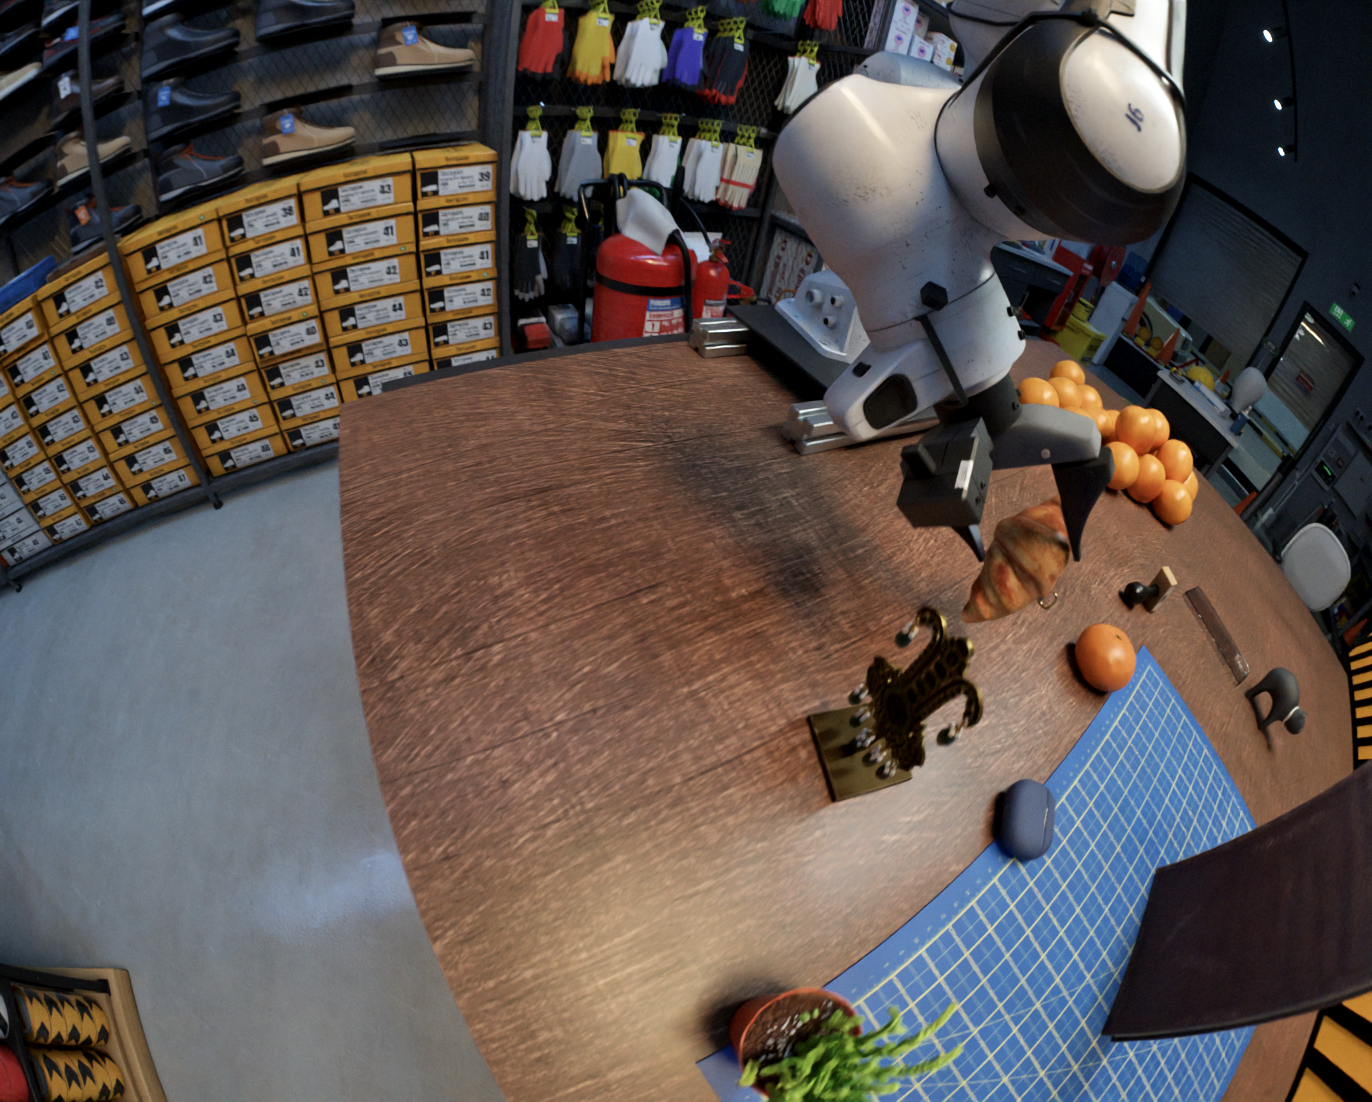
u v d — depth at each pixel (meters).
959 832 0.284
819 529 0.453
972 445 0.229
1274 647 0.477
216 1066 0.388
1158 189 0.101
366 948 0.699
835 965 0.225
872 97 0.175
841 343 0.591
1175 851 0.263
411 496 0.407
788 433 0.529
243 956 0.591
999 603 0.321
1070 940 0.224
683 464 0.483
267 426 1.284
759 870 0.261
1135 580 0.498
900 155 0.183
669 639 0.357
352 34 0.757
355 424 0.460
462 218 1.168
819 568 0.422
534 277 1.613
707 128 1.443
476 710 0.300
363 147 1.068
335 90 0.874
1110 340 3.938
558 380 0.551
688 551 0.412
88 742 0.719
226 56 0.576
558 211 1.572
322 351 1.225
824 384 0.542
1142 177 0.101
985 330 0.217
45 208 0.456
